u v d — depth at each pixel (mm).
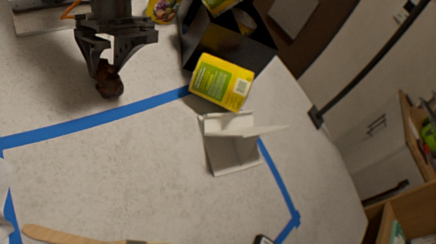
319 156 253
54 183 272
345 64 686
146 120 336
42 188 267
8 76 385
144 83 385
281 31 1281
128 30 265
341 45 706
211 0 342
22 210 246
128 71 401
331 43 791
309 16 938
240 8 419
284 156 272
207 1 348
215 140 305
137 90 374
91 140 314
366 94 511
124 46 334
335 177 207
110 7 277
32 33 452
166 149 303
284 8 1151
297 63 1163
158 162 290
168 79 392
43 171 282
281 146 287
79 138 316
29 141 310
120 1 275
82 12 495
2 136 313
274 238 178
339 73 743
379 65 404
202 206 241
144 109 349
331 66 811
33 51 425
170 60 425
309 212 183
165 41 462
